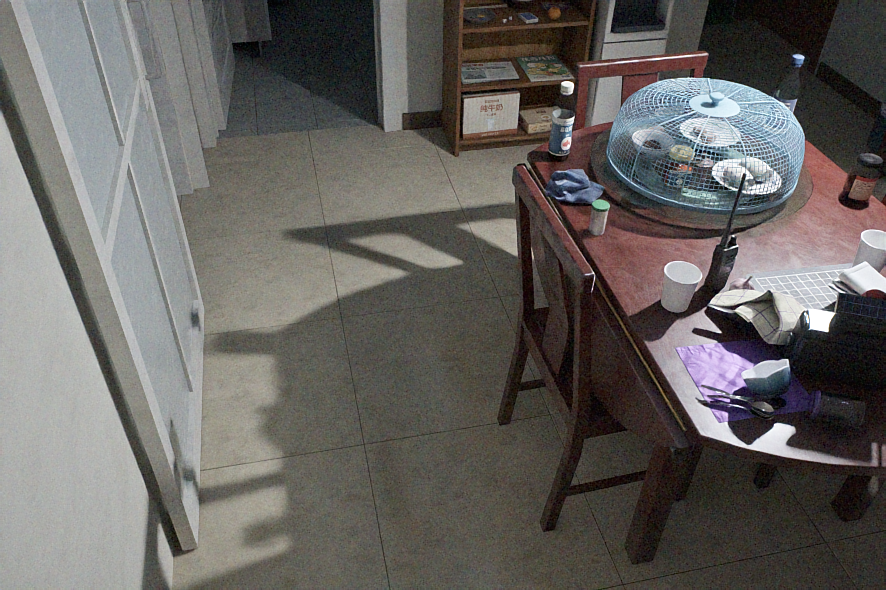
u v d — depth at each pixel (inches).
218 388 99.42
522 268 79.63
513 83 139.71
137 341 68.72
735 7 205.02
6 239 46.03
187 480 83.11
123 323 61.51
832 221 78.04
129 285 68.43
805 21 185.82
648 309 66.96
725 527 84.79
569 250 62.82
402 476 89.29
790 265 72.21
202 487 87.63
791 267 71.98
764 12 200.76
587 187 80.01
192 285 104.56
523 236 76.91
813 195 81.79
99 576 55.37
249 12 173.51
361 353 104.86
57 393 51.50
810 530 84.69
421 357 104.47
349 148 148.17
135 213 75.00
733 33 197.50
